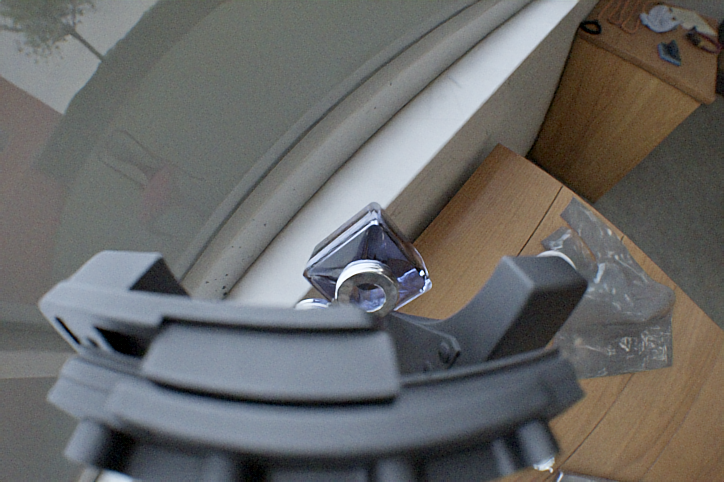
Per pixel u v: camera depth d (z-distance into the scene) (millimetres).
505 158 423
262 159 257
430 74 272
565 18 268
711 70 266
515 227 380
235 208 245
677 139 829
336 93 257
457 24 246
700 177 718
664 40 346
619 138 624
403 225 401
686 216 724
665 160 845
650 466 157
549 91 654
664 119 416
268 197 234
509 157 421
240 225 234
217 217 251
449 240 411
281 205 251
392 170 255
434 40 245
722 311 513
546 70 472
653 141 497
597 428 221
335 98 254
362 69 260
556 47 422
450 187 457
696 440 137
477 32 269
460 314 58
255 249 264
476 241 396
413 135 262
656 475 147
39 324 118
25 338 99
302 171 242
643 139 530
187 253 251
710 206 660
